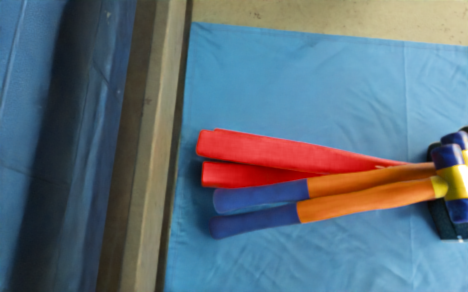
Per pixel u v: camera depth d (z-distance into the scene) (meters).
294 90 0.547
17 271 0.419
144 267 0.372
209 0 0.580
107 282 0.713
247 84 0.548
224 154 0.474
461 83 0.552
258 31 0.568
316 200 0.430
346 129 0.534
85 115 0.588
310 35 0.567
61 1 0.474
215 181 0.491
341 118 0.538
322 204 0.424
